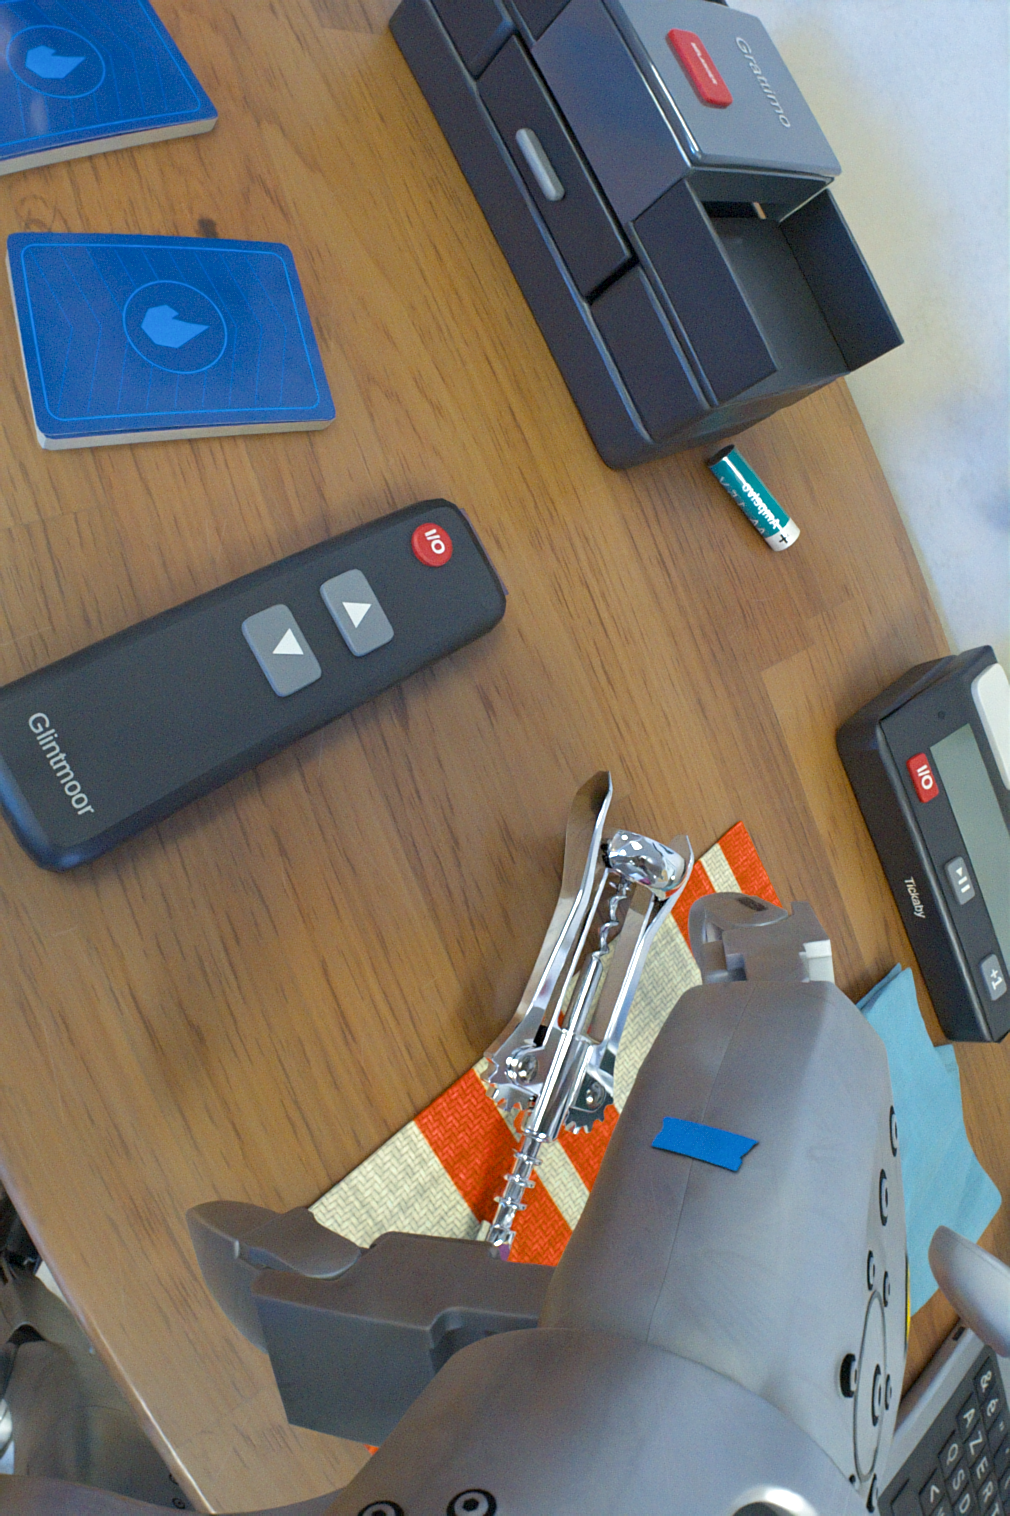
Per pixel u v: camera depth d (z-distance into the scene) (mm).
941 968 382
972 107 370
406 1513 65
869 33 390
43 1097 189
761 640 370
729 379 281
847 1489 74
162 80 249
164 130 249
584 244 298
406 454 284
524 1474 67
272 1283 131
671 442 325
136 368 229
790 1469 72
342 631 237
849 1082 124
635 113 263
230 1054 216
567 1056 251
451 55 303
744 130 274
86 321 223
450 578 262
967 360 419
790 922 193
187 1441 187
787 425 416
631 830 308
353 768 253
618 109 266
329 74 298
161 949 212
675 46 262
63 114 228
